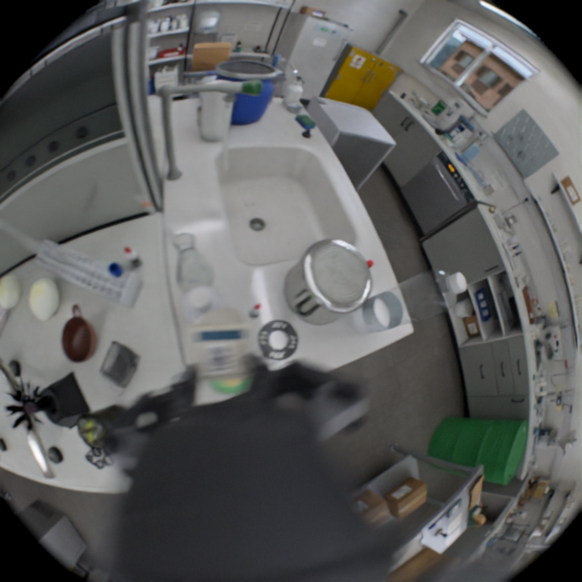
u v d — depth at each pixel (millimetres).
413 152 1846
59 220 339
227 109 435
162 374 447
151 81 1360
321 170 807
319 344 585
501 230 1395
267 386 104
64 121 138
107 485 287
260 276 586
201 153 642
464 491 634
